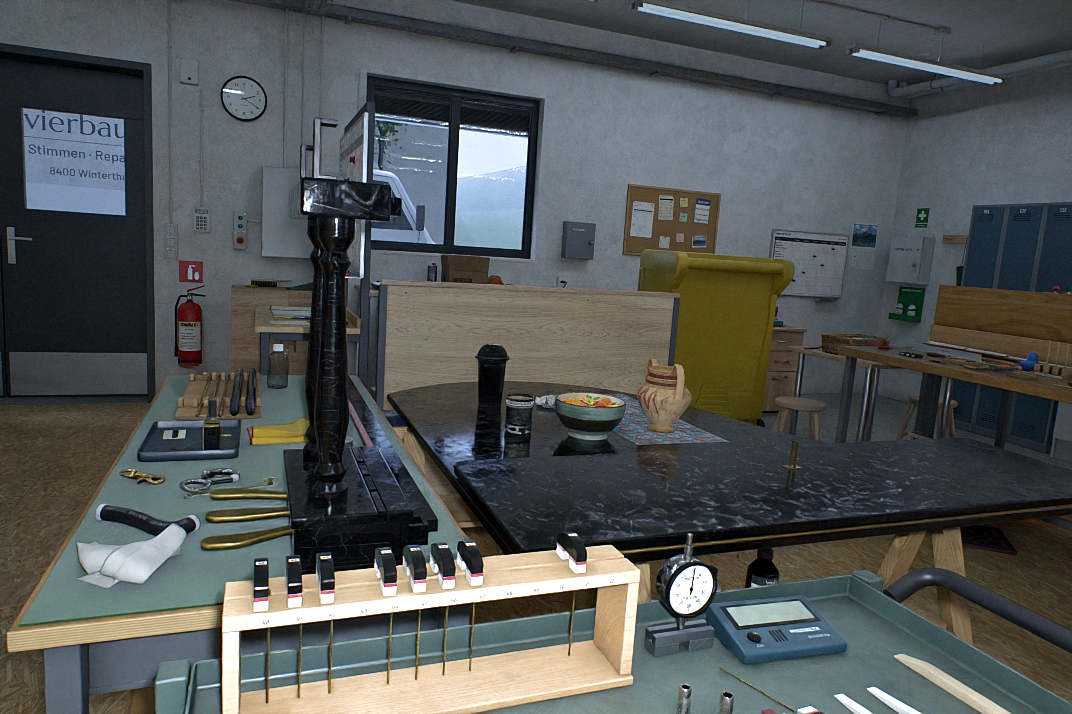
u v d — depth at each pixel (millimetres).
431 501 1337
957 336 3940
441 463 1609
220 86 4906
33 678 1970
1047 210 5335
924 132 6907
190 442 1592
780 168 6648
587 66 5820
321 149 5155
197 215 4956
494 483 1404
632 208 6158
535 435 1893
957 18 5023
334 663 666
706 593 731
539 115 5845
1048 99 5824
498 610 2506
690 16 4563
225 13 4846
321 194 913
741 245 6632
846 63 6302
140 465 1428
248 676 639
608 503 1339
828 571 3011
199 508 1231
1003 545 3406
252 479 1391
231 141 4984
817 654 739
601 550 699
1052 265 5298
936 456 1843
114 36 4644
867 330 7348
